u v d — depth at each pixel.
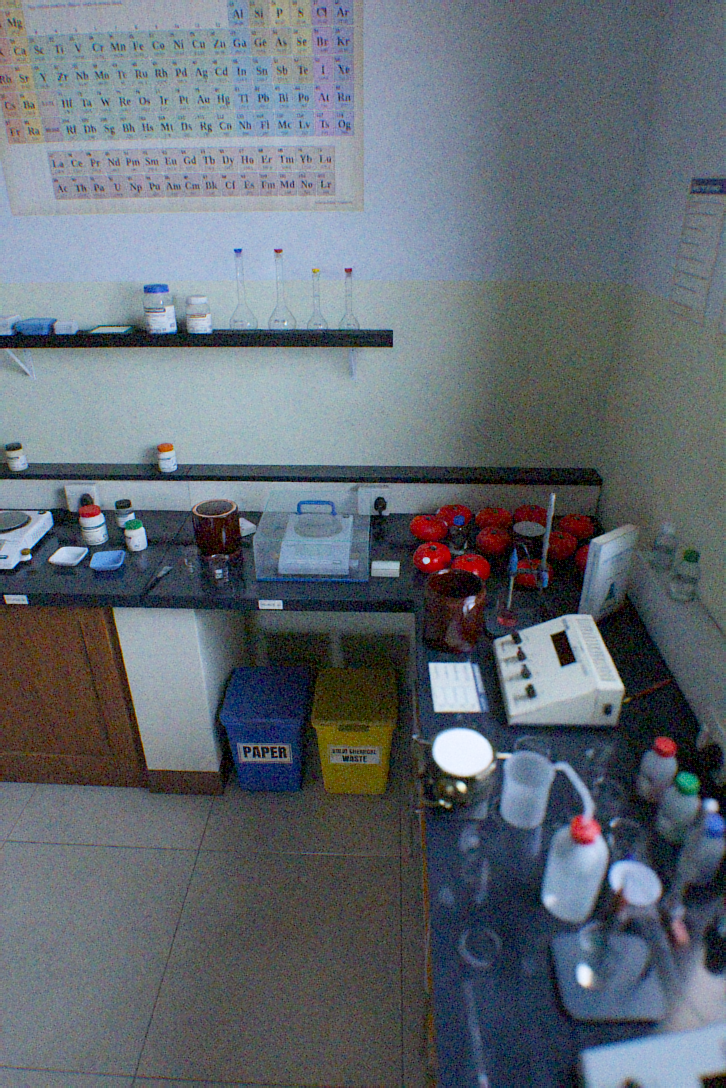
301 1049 1.515
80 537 2.035
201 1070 1.475
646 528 1.734
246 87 1.709
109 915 1.804
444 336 1.993
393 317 1.972
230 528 1.868
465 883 0.978
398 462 2.186
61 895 1.854
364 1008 1.596
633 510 1.830
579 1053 0.776
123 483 2.159
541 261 1.884
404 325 1.982
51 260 1.927
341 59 1.673
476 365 2.030
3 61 1.694
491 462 2.175
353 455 2.180
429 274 1.912
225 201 1.839
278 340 1.859
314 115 1.735
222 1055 1.503
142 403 2.122
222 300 1.966
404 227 1.856
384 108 1.722
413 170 1.788
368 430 2.139
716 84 1.349
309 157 1.782
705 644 1.287
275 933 1.763
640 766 1.174
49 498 2.194
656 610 1.482
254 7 1.626
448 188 1.806
